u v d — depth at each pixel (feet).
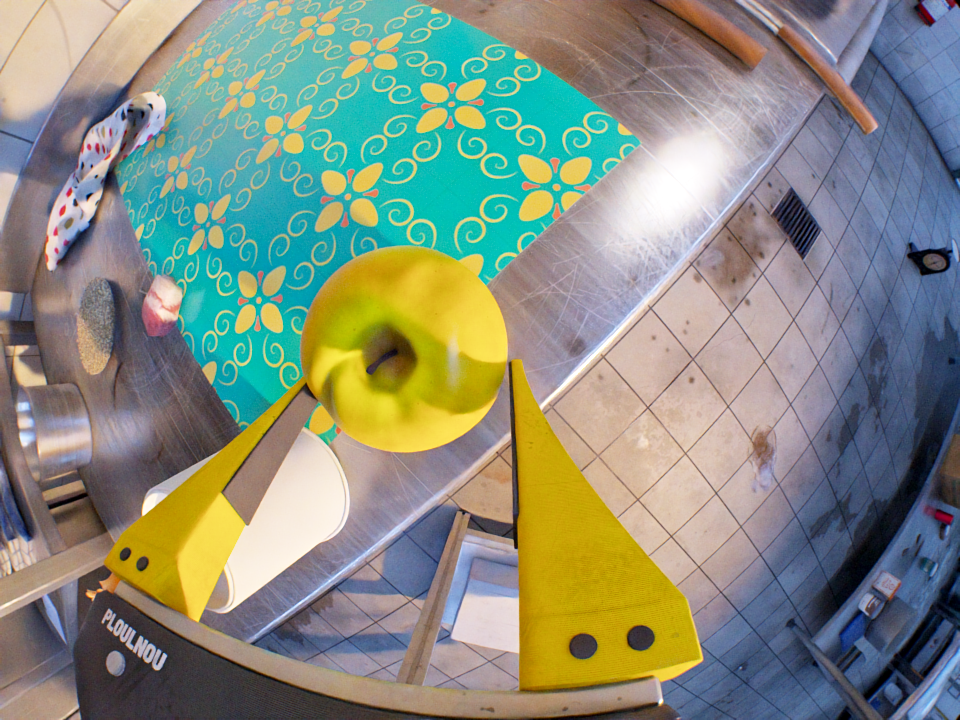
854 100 0.389
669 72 0.517
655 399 3.064
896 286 2.580
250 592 0.358
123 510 0.710
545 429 0.299
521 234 0.561
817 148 2.672
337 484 0.584
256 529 0.379
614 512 3.134
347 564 0.619
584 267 0.556
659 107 0.526
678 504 3.064
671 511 3.074
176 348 0.648
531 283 0.566
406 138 0.574
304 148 0.596
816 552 2.852
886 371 2.665
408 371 0.360
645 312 3.047
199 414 0.645
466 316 0.343
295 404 0.388
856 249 2.679
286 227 0.603
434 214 0.574
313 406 0.429
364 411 0.350
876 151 2.465
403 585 3.381
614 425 3.111
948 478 1.710
